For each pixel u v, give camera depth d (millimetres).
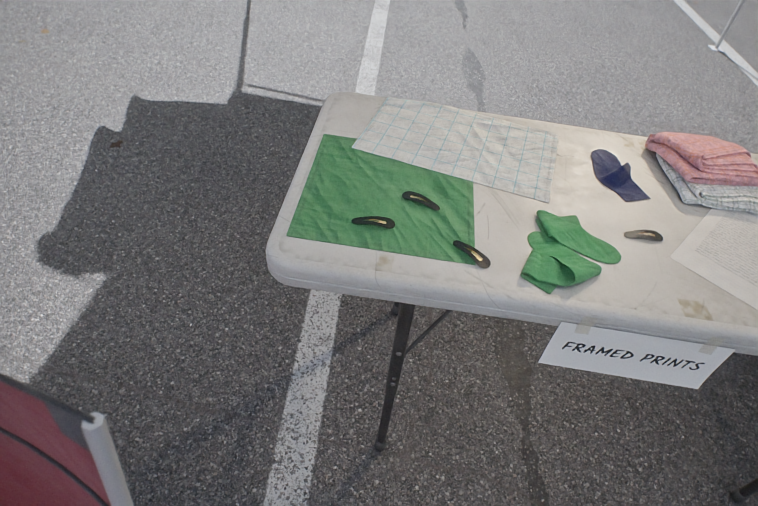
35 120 2253
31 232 1785
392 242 878
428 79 2965
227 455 1319
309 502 1261
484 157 1099
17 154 2075
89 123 2282
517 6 4043
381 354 1590
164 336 1549
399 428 1424
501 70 3164
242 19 3270
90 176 2030
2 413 549
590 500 1342
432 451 1388
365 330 1648
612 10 4239
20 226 1799
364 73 2928
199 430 1357
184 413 1385
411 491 1307
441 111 1219
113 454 454
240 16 3300
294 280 832
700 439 1505
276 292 1718
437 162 1063
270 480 1287
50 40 2786
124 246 1788
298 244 851
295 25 3297
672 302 853
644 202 1049
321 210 916
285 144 2338
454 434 1430
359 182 987
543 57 3382
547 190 1038
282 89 2692
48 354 1463
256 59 2900
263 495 1260
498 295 821
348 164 1024
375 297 842
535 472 1379
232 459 1313
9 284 1620
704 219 1029
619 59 3504
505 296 821
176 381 1449
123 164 2106
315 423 1407
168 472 1273
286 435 1374
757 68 3676
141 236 1831
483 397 1523
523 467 1385
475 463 1378
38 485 667
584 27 3875
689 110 3063
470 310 841
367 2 3735
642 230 970
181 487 1252
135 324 1567
